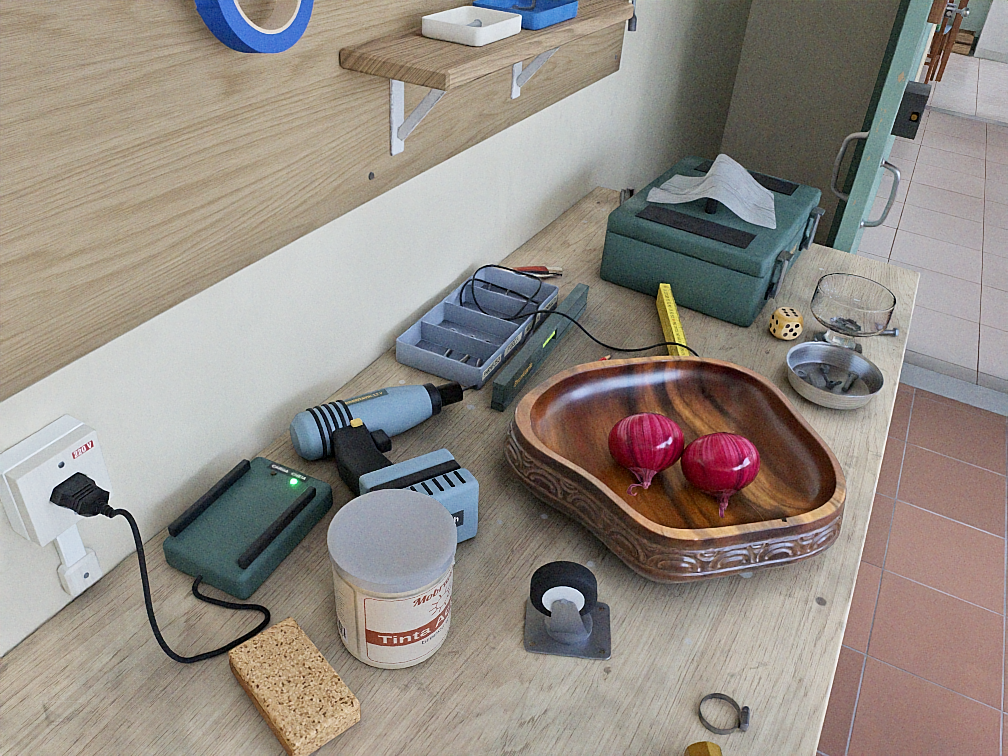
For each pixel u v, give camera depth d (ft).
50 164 1.821
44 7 1.680
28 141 1.753
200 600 2.420
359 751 2.064
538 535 2.745
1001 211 13.681
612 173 5.662
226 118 2.258
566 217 4.959
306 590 2.483
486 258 4.255
